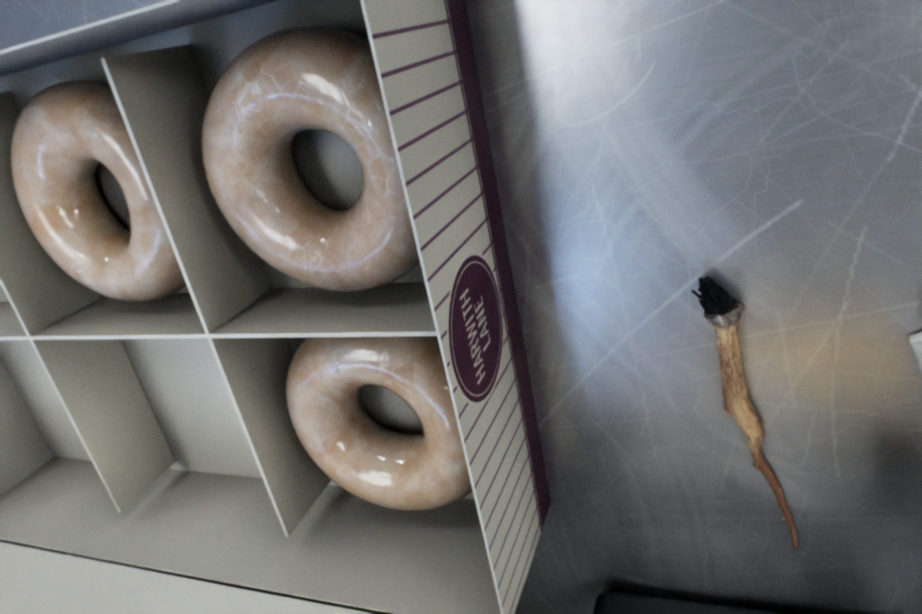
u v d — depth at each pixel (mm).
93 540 313
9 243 271
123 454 321
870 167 180
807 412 219
